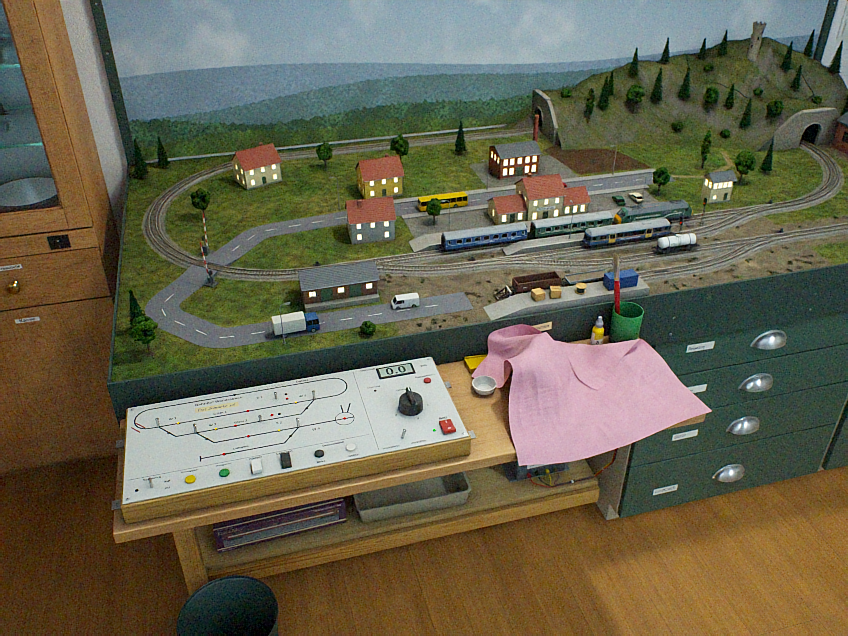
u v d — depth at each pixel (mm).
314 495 1333
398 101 2446
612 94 2528
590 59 2550
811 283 1818
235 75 2267
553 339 1688
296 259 1844
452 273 1790
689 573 2107
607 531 2228
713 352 1908
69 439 2329
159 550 2170
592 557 2151
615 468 2148
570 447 1433
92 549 2172
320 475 1332
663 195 2144
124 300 1692
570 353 1653
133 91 2213
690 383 1946
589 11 2460
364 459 1341
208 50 2209
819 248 1892
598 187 2187
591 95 2418
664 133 2488
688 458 2112
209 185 2197
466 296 1706
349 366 1574
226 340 1566
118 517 1285
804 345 1989
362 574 2103
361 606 2020
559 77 2554
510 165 2213
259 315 1643
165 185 2196
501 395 1549
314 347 1548
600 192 2154
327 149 2255
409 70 2402
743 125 2460
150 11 2114
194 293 1716
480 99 2519
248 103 2321
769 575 2102
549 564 2131
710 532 2225
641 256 1847
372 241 1913
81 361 2198
